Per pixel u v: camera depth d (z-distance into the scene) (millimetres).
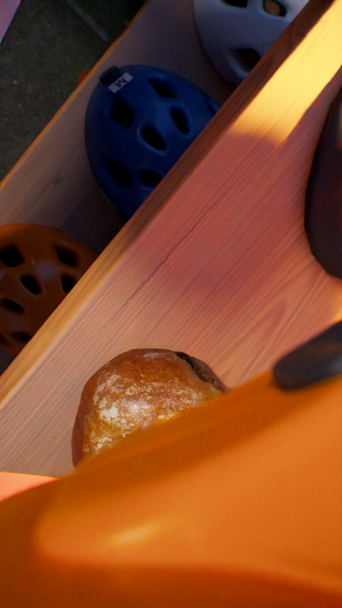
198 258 351
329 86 341
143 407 318
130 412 318
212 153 330
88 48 1101
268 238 364
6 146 1110
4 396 340
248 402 61
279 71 327
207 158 330
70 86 1113
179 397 323
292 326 397
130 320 349
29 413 346
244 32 740
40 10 1048
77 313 335
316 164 345
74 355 343
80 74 1107
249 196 348
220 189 339
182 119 742
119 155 742
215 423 57
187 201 334
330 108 342
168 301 354
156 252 339
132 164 738
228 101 345
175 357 344
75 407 356
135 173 742
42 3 1045
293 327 397
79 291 346
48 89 1101
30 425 349
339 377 50
